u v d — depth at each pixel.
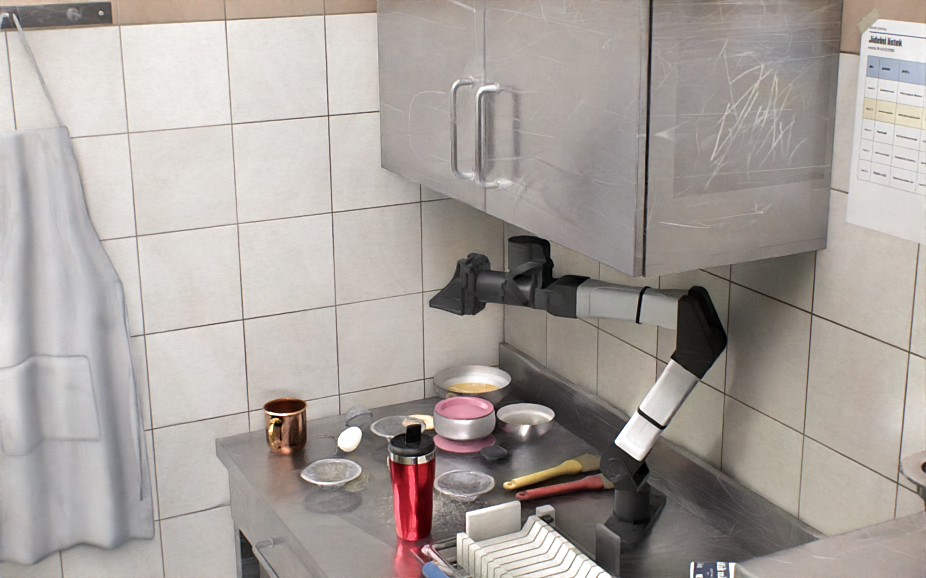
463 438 2.599
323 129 2.659
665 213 1.819
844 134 1.906
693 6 1.756
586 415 2.630
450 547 2.177
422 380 2.909
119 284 2.501
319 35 2.607
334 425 2.747
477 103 2.097
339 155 2.689
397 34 2.438
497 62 2.100
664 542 2.234
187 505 2.727
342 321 2.784
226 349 2.681
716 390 2.275
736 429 2.236
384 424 2.749
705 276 2.258
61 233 2.420
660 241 1.827
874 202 1.865
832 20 1.869
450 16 2.230
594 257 1.911
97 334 2.505
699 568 2.022
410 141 2.449
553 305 2.226
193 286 2.617
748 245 1.900
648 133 1.776
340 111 2.666
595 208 1.890
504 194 2.138
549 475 2.469
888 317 1.875
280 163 2.636
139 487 2.636
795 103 1.875
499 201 2.157
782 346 2.097
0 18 2.289
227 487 2.758
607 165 1.846
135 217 2.531
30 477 2.487
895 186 1.826
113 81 2.449
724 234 1.875
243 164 2.602
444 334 2.905
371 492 2.434
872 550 1.044
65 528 2.577
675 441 2.409
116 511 2.591
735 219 1.878
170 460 2.685
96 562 2.667
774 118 1.865
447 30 2.247
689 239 1.849
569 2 1.880
